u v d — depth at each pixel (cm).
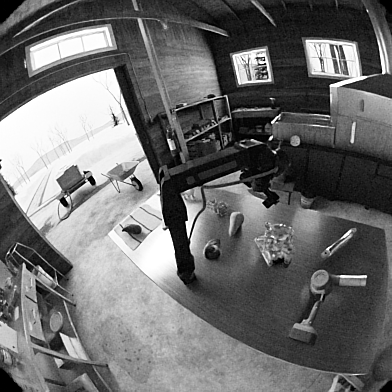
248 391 48.1
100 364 64.6
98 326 106.5
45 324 80.2
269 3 139.7
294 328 29.2
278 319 37.0
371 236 43.2
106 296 137.7
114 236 89.5
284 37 198.7
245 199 88.6
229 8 176.7
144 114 235.4
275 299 42.9
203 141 269.0
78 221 288.0
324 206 165.8
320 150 143.4
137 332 102.9
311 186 178.5
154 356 83.2
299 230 61.9
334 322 27.7
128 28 147.4
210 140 271.7
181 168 34.5
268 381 51.2
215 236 72.9
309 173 170.9
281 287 45.6
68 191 333.6
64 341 64.1
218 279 55.2
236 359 73.8
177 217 36.1
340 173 141.2
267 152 35.2
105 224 252.7
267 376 55.1
